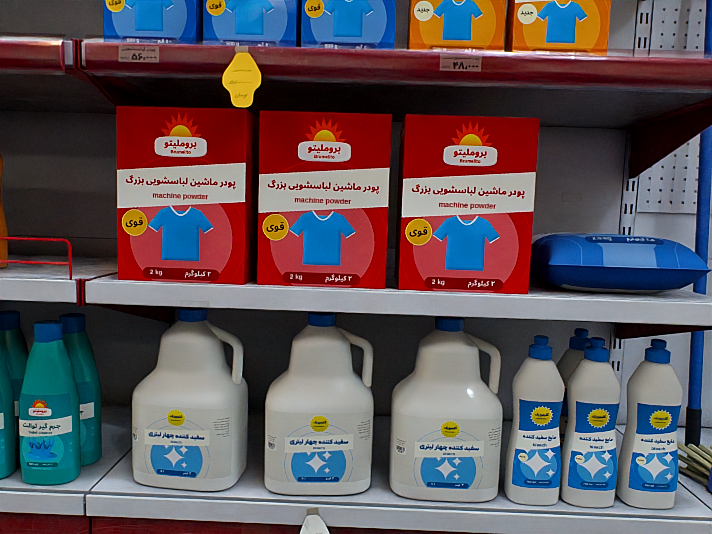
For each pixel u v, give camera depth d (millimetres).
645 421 862
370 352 912
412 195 826
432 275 837
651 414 858
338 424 865
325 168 826
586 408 856
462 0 799
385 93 905
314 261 841
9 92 997
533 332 1221
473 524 847
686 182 1177
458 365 867
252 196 871
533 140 813
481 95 896
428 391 867
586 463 861
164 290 822
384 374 1238
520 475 866
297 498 869
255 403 1252
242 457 927
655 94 850
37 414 870
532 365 860
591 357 861
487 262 832
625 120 1072
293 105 1031
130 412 1211
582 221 1195
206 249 837
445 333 884
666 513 861
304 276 844
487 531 847
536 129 811
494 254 831
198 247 837
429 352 874
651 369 860
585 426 861
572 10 797
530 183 819
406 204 827
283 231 837
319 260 840
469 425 856
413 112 1062
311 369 874
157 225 837
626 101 905
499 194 822
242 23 809
